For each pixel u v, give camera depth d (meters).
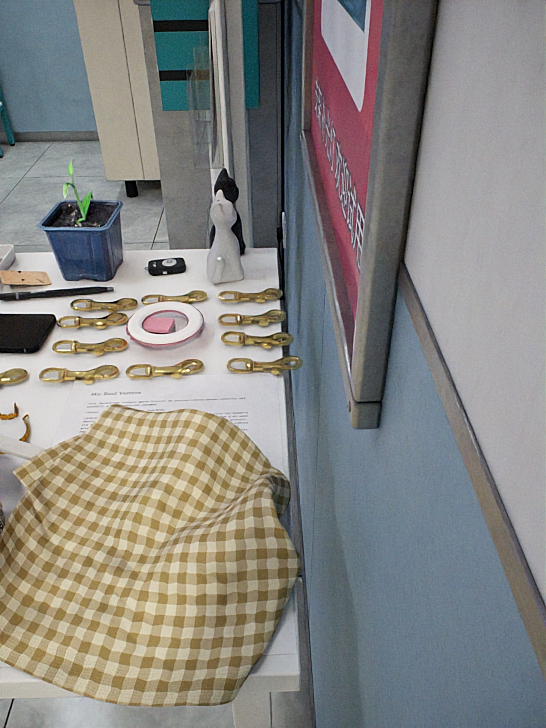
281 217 1.951
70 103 3.493
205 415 0.497
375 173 0.264
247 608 0.403
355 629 0.478
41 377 0.611
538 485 0.149
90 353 0.657
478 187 0.187
